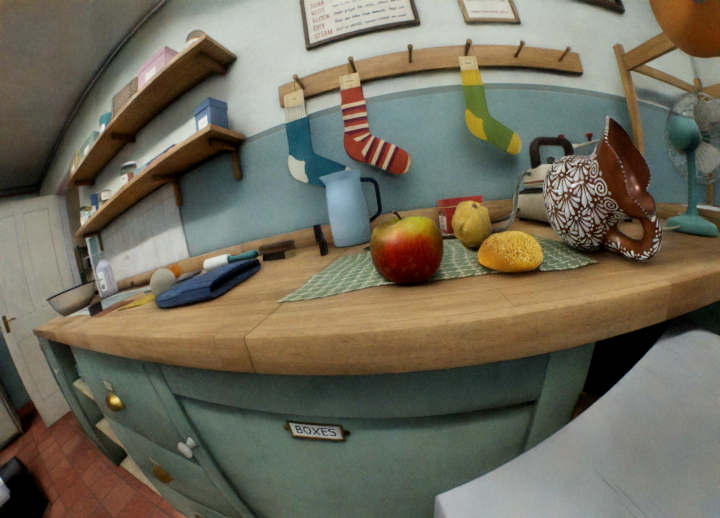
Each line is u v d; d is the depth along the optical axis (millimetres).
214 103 658
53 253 1251
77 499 521
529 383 178
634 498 53
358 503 285
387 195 778
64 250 1389
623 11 288
